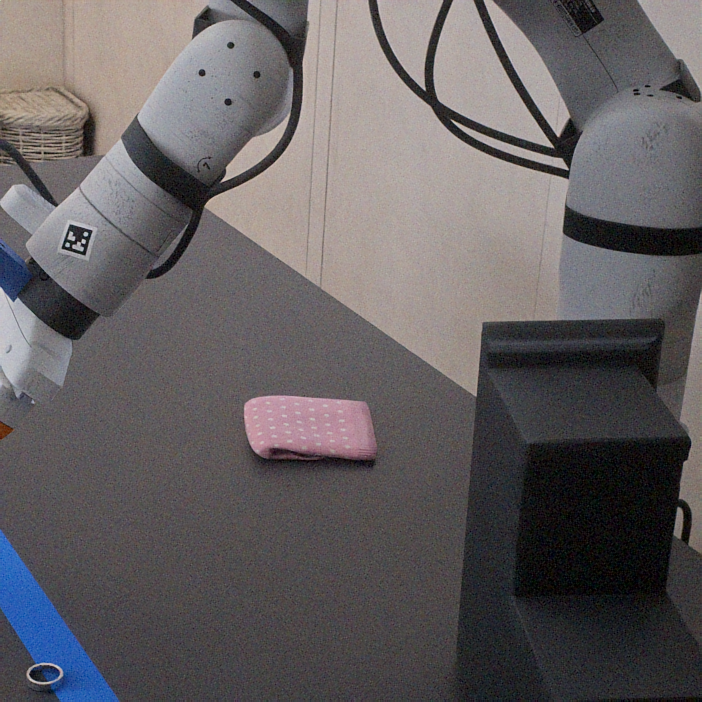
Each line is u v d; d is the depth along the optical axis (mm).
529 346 931
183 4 3276
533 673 840
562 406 884
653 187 1019
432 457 1290
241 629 1059
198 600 1091
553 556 875
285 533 1176
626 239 1037
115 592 1098
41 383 1022
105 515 1196
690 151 1007
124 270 1029
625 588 885
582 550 874
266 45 981
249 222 3131
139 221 1018
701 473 1994
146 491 1231
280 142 986
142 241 1025
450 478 1258
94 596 1093
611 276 1053
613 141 1019
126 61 3621
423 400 1388
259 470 1265
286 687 1001
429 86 1086
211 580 1115
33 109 3855
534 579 880
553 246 2213
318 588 1107
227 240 1756
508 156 1107
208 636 1051
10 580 1110
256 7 991
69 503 1212
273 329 1528
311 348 1488
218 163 1005
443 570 1132
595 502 862
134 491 1230
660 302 1051
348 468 1271
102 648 1037
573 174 1044
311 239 2894
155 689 997
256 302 1591
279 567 1132
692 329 1083
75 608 1079
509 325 935
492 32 1043
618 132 1016
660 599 883
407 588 1109
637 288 1050
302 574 1124
